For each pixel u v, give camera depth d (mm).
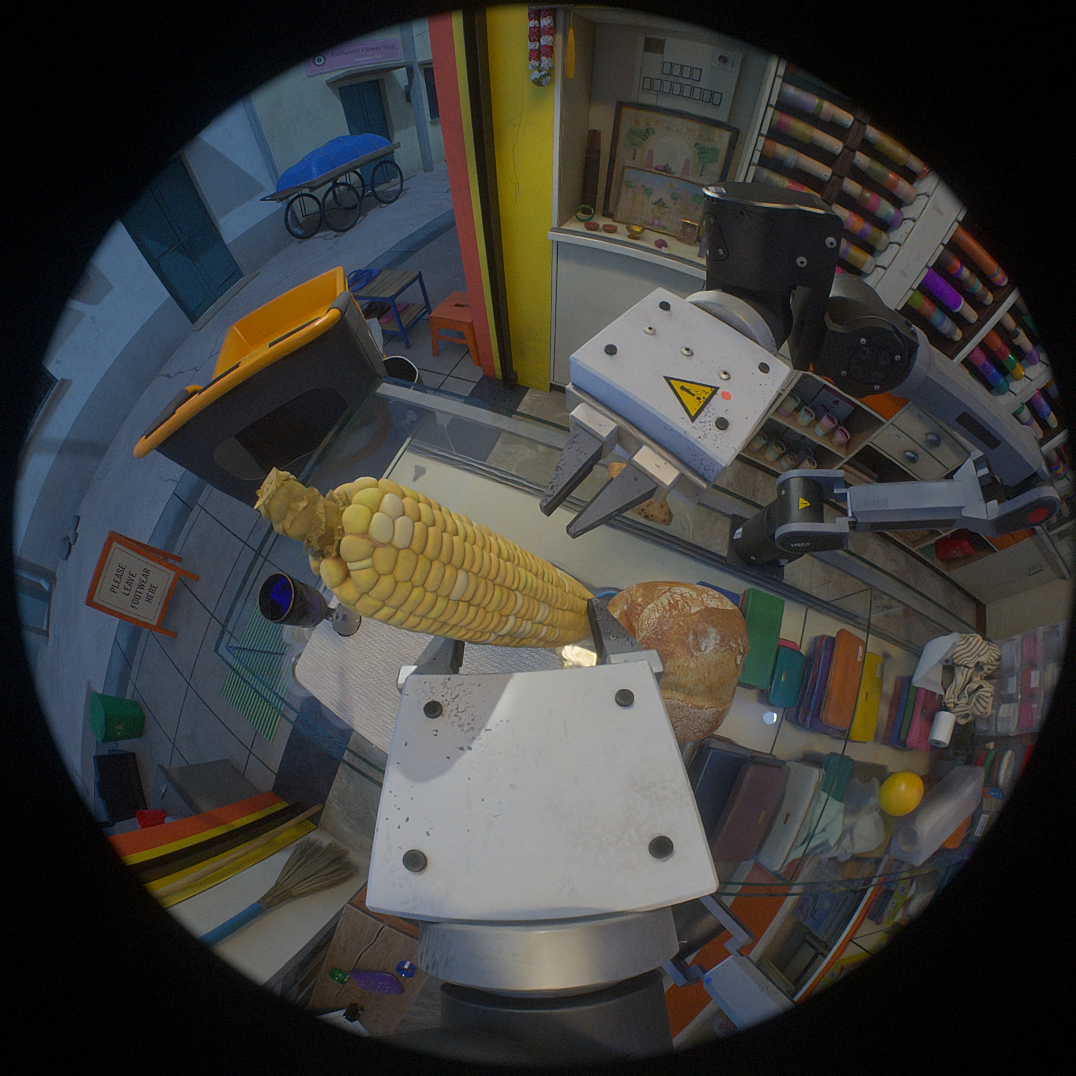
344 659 402
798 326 162
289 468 722
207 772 877
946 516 205
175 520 1521
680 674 315
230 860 490
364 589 86
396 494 95
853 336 129
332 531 86
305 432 989
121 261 1010
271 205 2311
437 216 2817
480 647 413
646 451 150
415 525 95
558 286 1151
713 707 309
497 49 326
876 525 271
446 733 92
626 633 151
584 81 470
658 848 60
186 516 1530
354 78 1581
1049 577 627
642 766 82
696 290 945
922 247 368
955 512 196
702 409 135
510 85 447
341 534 85
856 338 129
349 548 82
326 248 2719
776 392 135
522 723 96
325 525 83
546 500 154
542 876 58
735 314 140
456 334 1956
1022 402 403
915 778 258
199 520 1517
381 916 585
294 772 1095
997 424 106
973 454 177
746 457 1593
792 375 1042
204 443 502
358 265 2437
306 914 513
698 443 132
